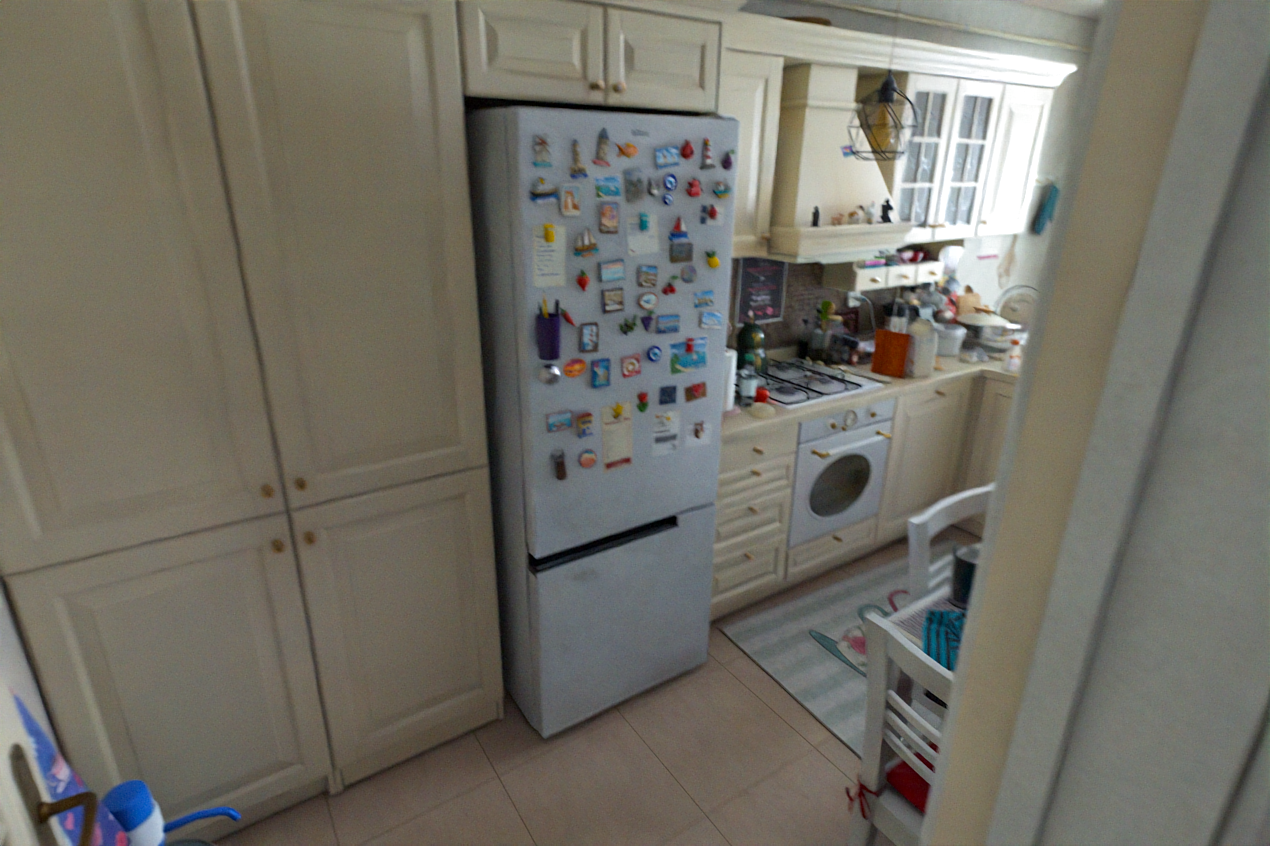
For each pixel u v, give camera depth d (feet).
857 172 9.170
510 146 5.298
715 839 6.366
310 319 5.310
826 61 8.450
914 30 10.613
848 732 7.565
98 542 4.974
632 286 6.150
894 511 10.780
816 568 10.407
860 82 9.854
